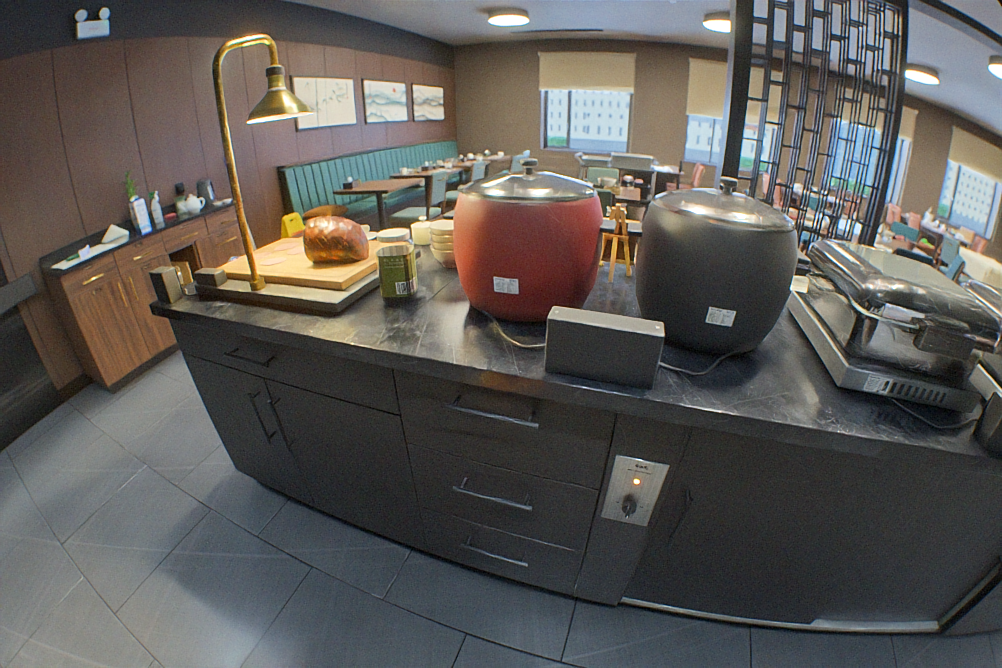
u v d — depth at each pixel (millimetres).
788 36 1423
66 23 1325
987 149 3533
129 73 1962
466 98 6911
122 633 932
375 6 3759
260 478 1465
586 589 1065
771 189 1864
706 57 5196
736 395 633
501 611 1169
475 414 792
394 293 952
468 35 5646
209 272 1039
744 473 721
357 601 1186
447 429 907
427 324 871
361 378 923
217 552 1292
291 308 972
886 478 600
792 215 3018
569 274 775
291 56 3383
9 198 1422
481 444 893
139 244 2130
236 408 1246
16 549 1060
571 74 6095
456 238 831
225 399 1248
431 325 867
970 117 3364
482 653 1051
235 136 3093
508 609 1174
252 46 2914
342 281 954
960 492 552
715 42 4767
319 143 4147
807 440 562
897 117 1324
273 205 3754
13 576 946
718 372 693
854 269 600
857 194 1664
